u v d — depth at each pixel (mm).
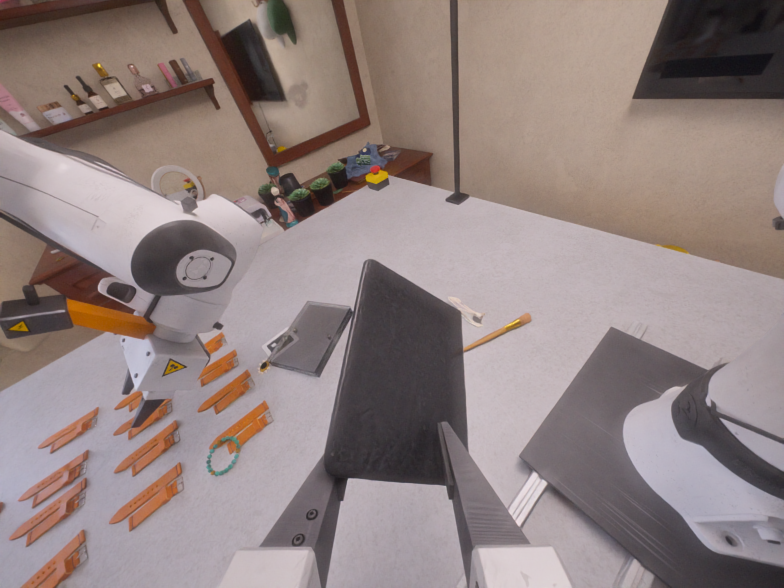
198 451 483
